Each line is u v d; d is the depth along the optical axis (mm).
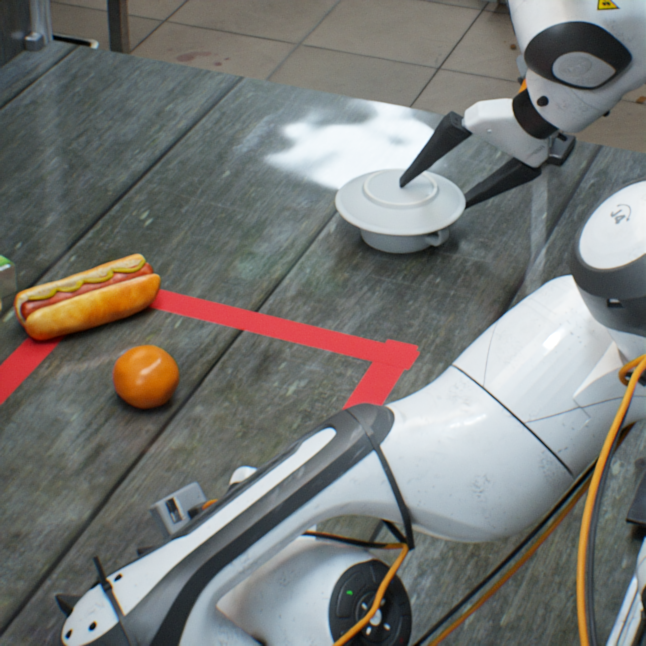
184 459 1734
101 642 1099
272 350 1892
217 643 1127
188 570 1118
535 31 1816
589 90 1904
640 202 1103
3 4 2402
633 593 1565
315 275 2016
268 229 2097
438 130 2001
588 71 1840
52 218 2103
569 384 1166
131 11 4283
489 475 1155
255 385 1839
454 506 1154
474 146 2281
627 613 1544
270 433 1772
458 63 4098
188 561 1122
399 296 1985
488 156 2260
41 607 1557
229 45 4142
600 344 1176
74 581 1586
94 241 2063
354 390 1836
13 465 1719
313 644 1140
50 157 2225
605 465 1021
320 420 1792
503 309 1970
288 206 2142
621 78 1885
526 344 1178
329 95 2388
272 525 1130
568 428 1166
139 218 2109
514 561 1625
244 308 1957
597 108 1921
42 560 1608
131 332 1912
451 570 1613
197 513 1290
